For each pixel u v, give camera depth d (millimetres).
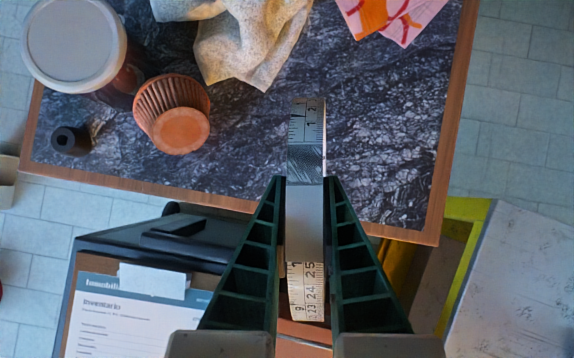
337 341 99
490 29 1215
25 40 342
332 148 459
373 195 458
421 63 461
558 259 530
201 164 460
